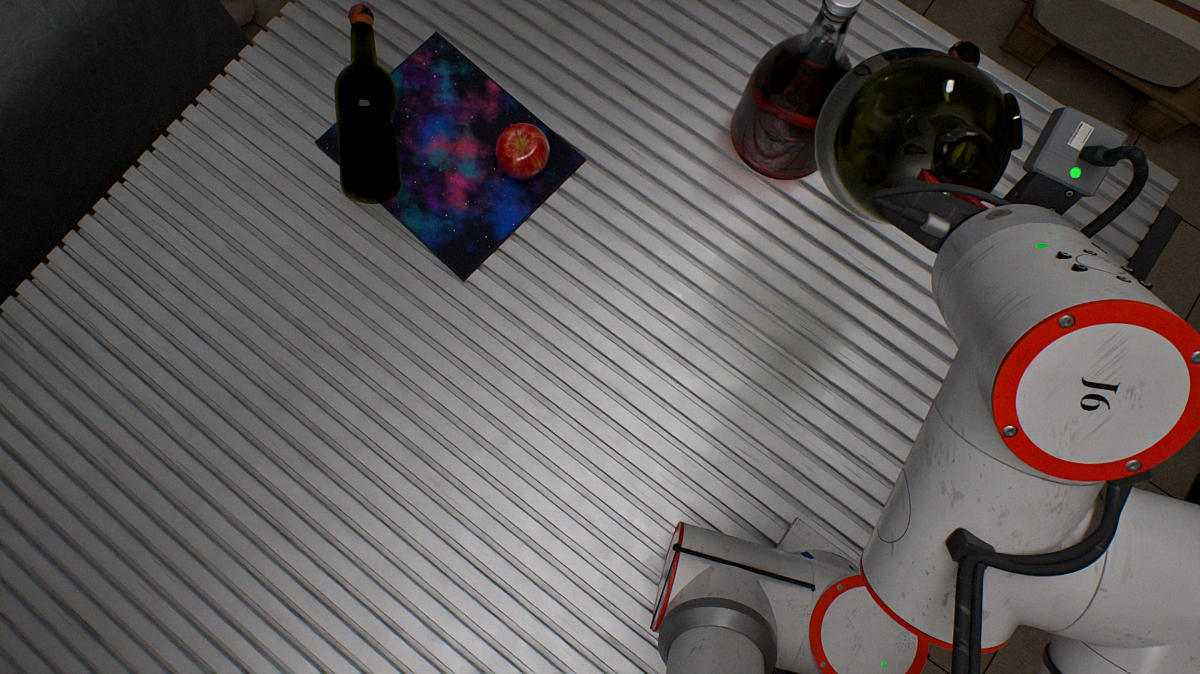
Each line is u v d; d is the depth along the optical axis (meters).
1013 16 2.015
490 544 1.023
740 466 1.029
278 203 1.125
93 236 1.118
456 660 0.979
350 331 1.079
